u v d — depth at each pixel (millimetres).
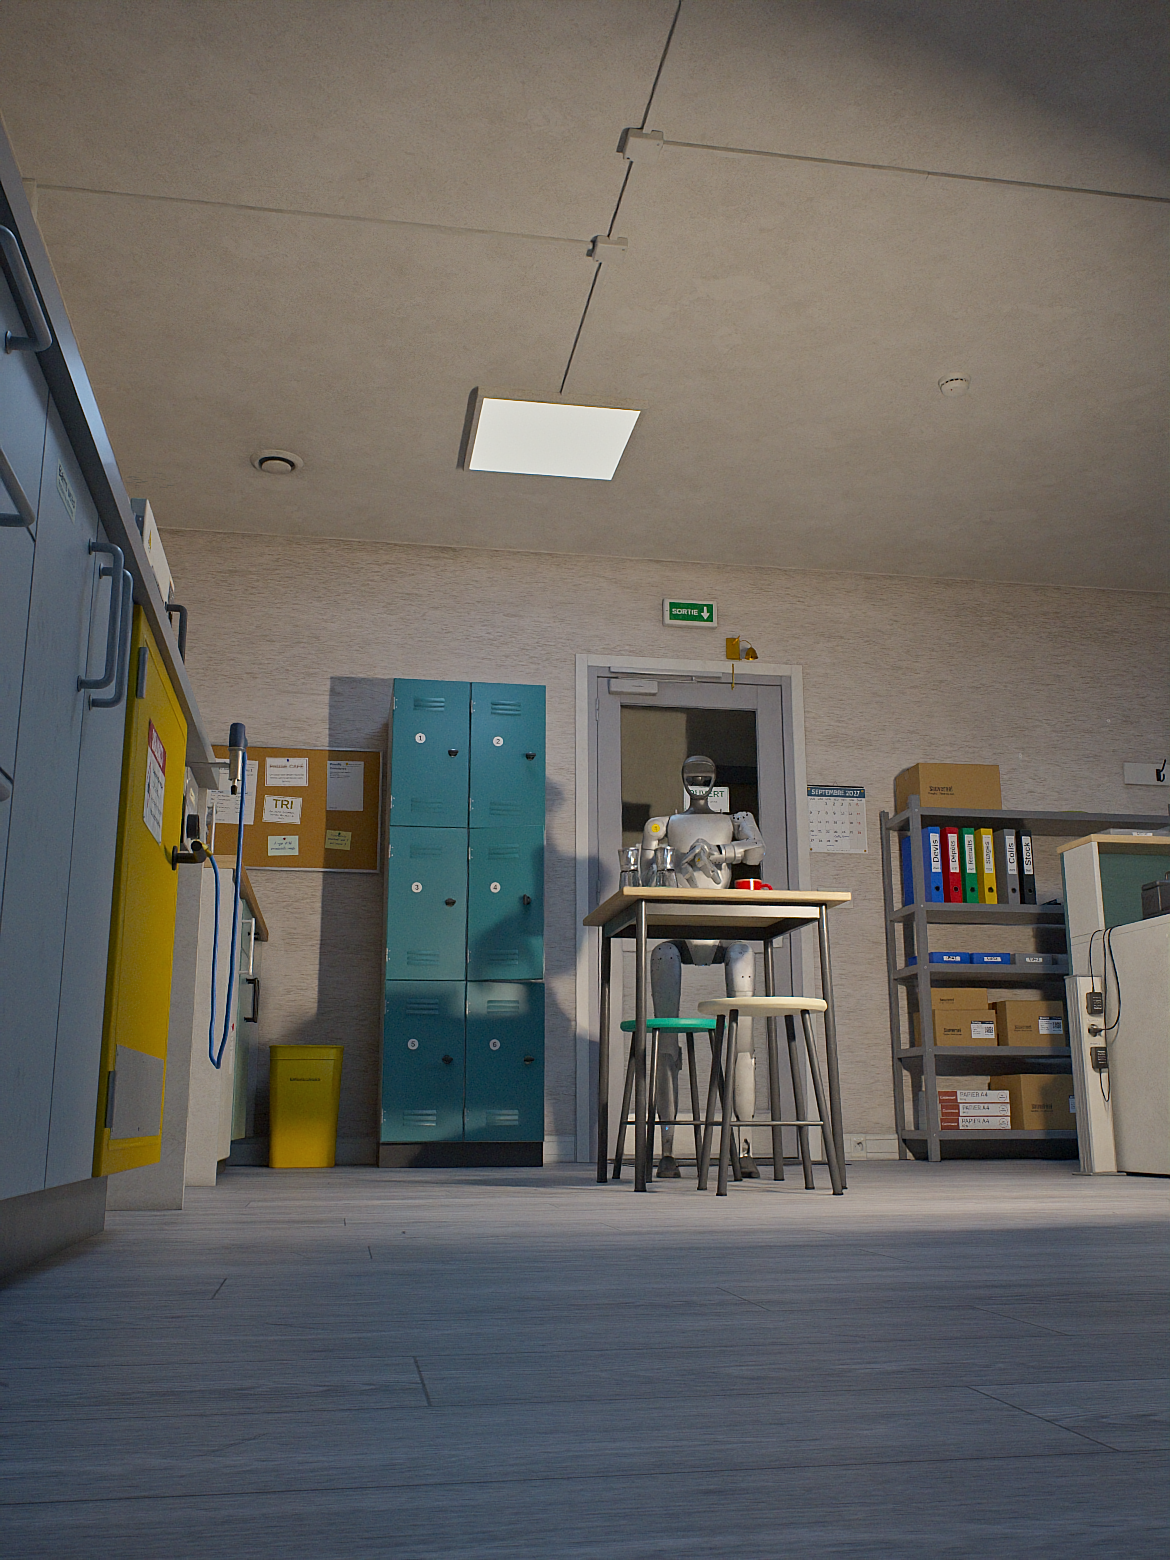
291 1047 5179
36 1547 589
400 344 4545
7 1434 801
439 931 5240
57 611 1411
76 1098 1609
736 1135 5781
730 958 4358
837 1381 952
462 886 5293
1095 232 3981
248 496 5652
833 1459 736
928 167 3706
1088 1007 4292
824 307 4346
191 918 2907
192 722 2484
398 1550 583
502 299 4297
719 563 6345
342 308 4342
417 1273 1624
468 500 5695
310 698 5883
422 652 6013
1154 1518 625
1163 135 3588
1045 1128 5644
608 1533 606
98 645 1645
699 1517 630
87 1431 808
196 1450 760
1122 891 4641
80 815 1572
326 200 3831
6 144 1061
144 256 4076
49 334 1162
